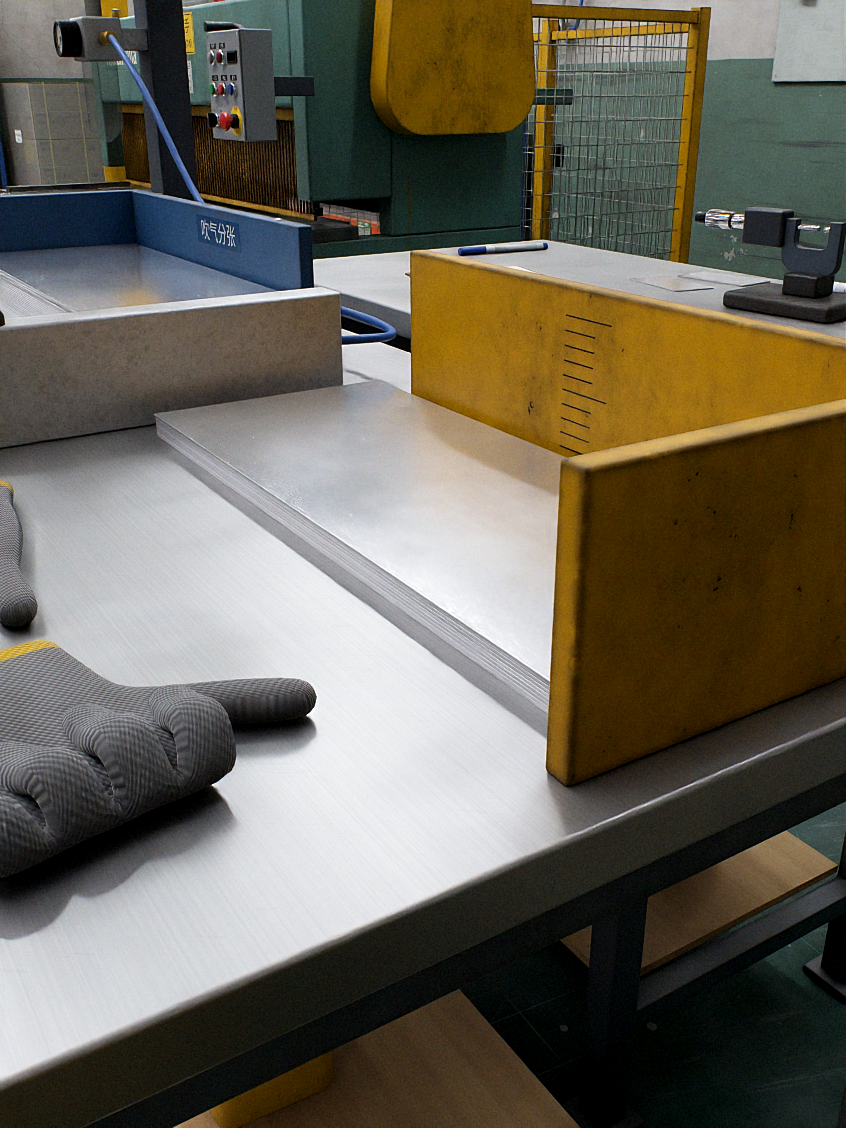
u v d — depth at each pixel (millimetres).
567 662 403
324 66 2427
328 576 607
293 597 582
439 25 2422
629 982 1166
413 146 2609
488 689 492
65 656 486
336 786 424
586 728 415
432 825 401
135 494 731
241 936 349
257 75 2276
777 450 420
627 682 419
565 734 414
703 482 403
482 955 420
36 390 823
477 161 2715
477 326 814
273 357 917
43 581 602
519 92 2587
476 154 2707
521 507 655
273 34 2493
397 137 2579
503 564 577
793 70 3893
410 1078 1105
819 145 3887
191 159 1480
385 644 532
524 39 2547
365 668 510
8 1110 301
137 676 504
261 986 336
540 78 3543
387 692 490
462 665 513
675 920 1313
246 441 780
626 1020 1188
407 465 729
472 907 377
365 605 573
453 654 523
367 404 870
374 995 395
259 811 409
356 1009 392
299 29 2387
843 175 3831
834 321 1108
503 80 2554
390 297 1249
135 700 449
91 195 1380
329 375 951
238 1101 1036
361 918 356
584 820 404
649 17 2870
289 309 910
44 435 837
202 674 506
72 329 821
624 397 694
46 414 833
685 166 3104
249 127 2304
